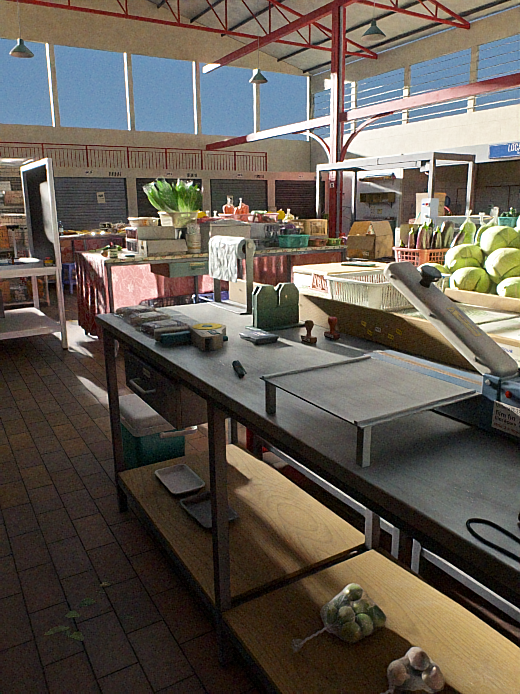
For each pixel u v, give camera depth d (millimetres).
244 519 1930
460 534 686
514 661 1301
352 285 2270
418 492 789
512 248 2193
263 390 1240
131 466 2628
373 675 1272
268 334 1702
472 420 1009
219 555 1442
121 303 5836
